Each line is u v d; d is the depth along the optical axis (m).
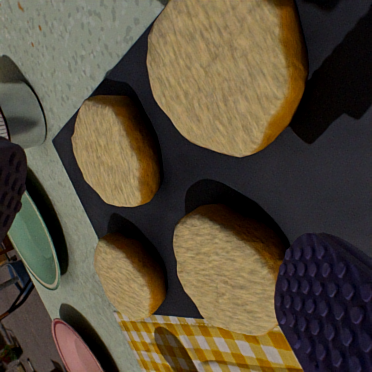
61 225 0.382
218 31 0.118
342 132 0.124
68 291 0.451
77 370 0.521
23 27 0.281
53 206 0.379
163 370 0.328
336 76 0.119
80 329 0.475
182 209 0.205
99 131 0.193
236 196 0.171
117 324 0.371
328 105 0.124
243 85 0.118
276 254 0.149
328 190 0.136
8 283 2.936
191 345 0.273
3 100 0.288
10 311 1.388
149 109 0.194
